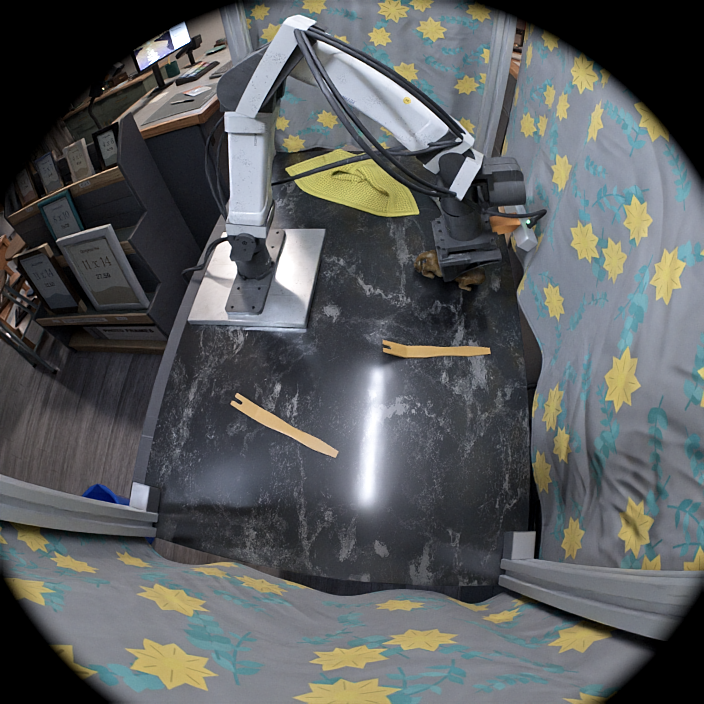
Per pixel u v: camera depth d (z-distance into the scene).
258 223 0.471
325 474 0.498
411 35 0.468
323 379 0.552
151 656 0.123
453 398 0.531
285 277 0.612
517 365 0.546
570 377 0.398
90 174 0.869
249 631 0.217
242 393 0.550
